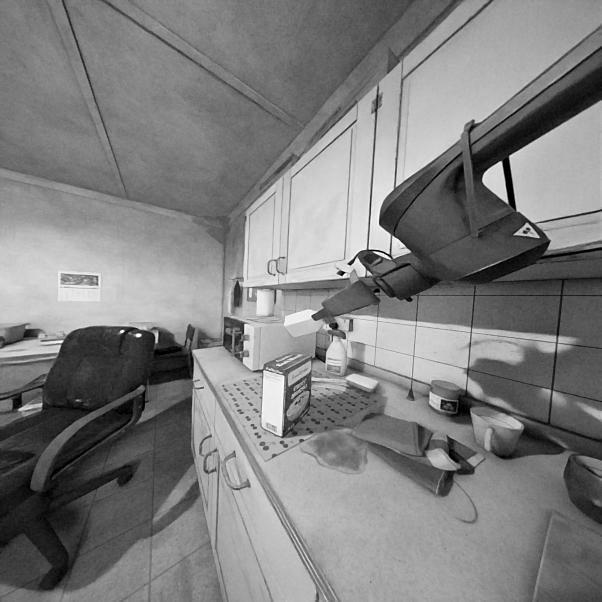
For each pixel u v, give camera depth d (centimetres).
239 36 76.1
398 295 29.8
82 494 87.6
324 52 80.3
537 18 28.3
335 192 60.6
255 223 111.8
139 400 95.9
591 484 28.5
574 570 22.5
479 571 22.7
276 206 91.3
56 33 76.7
